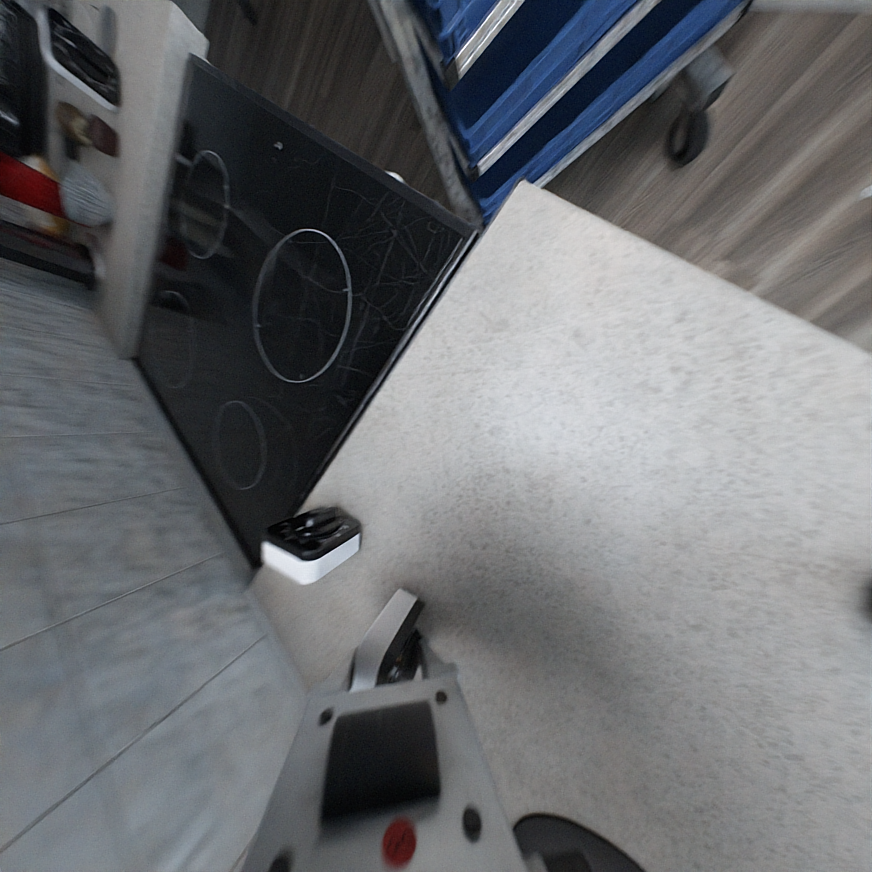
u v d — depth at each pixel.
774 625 0.126
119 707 0.239
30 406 0.371
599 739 0.168
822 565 0.117
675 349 0.134
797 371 0.116
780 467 0.121
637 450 0.145
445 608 0.215
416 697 0.120
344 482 0.258
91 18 0.444
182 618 0.307
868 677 0.114
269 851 0.069
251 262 0.319
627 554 0.152
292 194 0.275
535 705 0.186
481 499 0.191
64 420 0.385
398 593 0.219
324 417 0.283
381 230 0.227
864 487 0.110
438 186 1.077
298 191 0.271
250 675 0.307
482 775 0.085
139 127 0.397
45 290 0.542
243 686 0.297
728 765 0.139
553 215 0.154
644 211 0.784
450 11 0.359
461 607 0.208
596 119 0.577
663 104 0.744
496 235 0.170
